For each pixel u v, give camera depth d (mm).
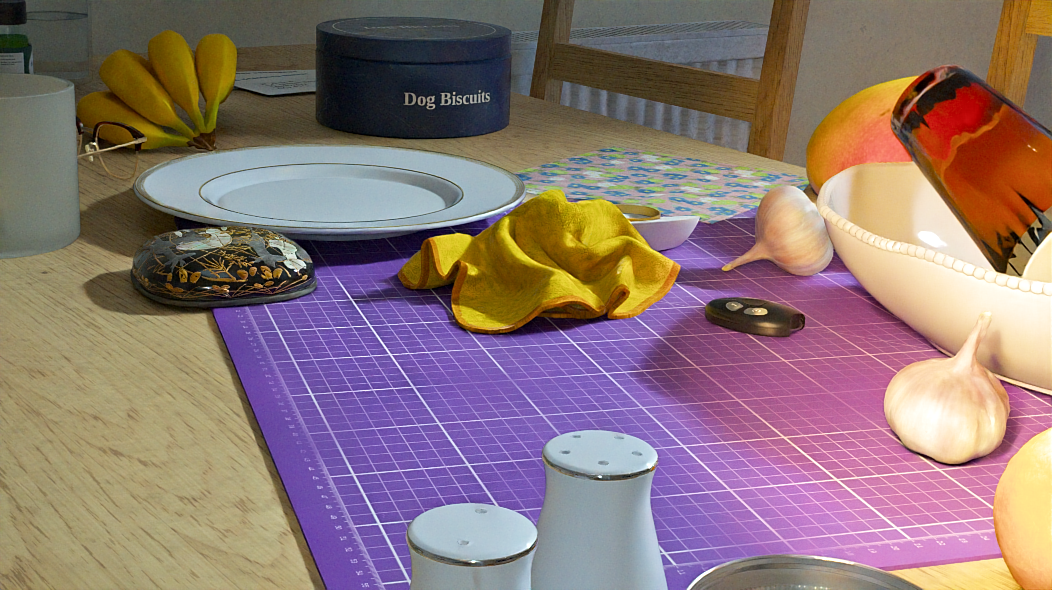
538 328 867
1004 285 715
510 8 2173
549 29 2011
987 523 638
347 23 1460
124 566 580
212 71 1292
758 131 1743
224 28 1932
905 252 755
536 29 2208
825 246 968
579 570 460
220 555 591
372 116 1385
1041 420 756
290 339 833
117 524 614
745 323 866
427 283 922
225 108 1500
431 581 404
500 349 829
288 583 572
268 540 605
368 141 1370
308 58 1835
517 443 703
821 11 2527
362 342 832
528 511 634
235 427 716
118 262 972
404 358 810
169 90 1284
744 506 646
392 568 581
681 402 762
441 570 401
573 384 781
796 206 963
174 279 878
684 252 1035
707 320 892
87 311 875
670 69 1855
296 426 714
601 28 2225
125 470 665
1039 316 712
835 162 1070
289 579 575
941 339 789
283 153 1198
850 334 876
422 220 1011
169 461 676
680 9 2353
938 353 849
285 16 1976
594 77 1956
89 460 674
